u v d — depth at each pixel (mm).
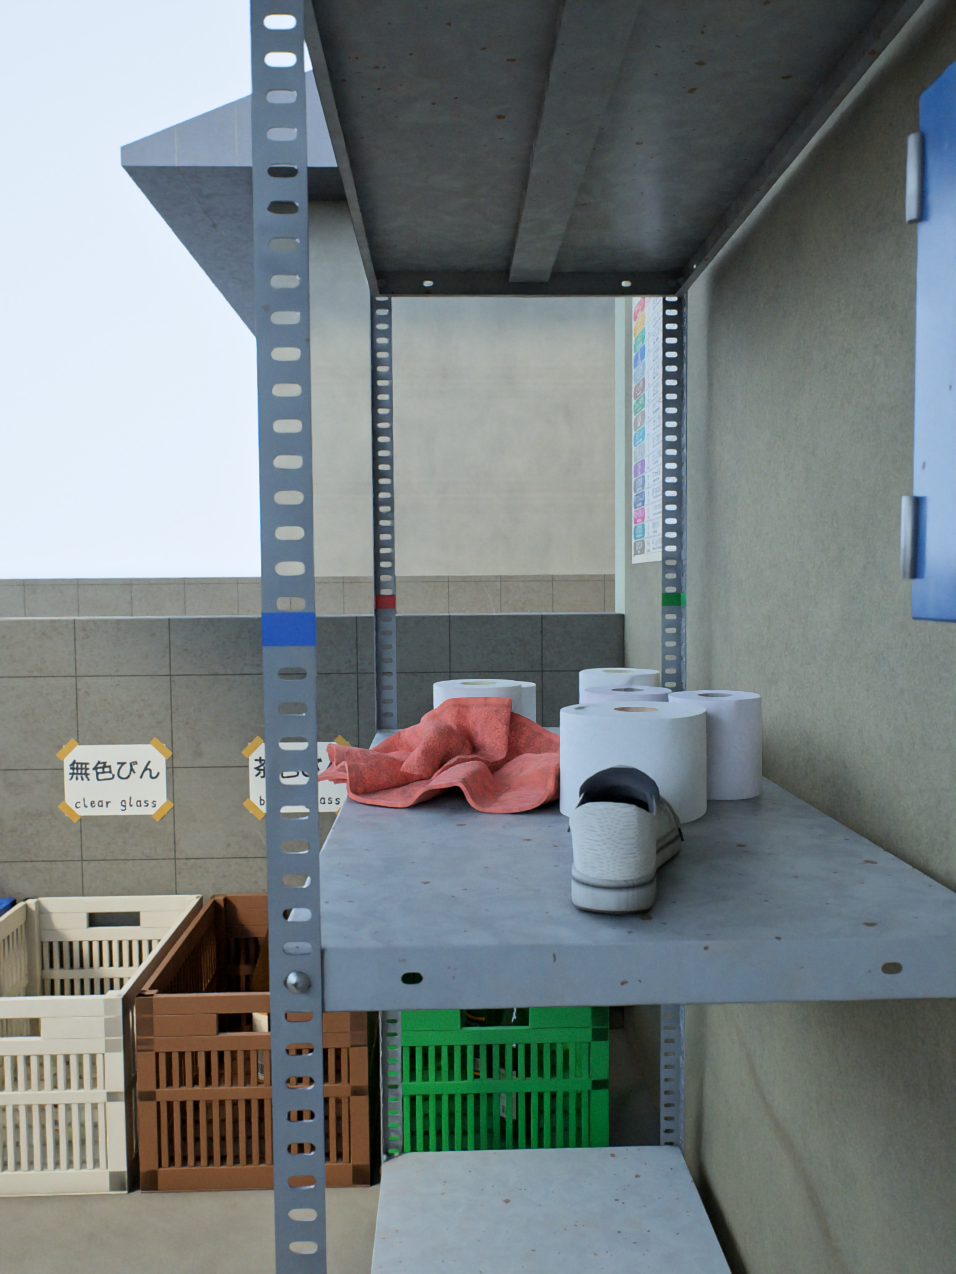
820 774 1048
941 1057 795
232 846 2198
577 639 2197
